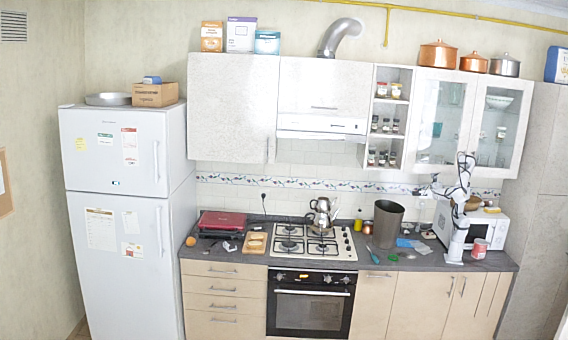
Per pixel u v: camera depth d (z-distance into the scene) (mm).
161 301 2379
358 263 2393
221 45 2435
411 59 2624
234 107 2401
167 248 2269
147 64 2648
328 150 2812
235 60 2320
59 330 2410
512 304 2609
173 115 2200
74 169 2136
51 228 2346
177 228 2414
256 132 2444
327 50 2396
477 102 2373
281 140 2795
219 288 2480
